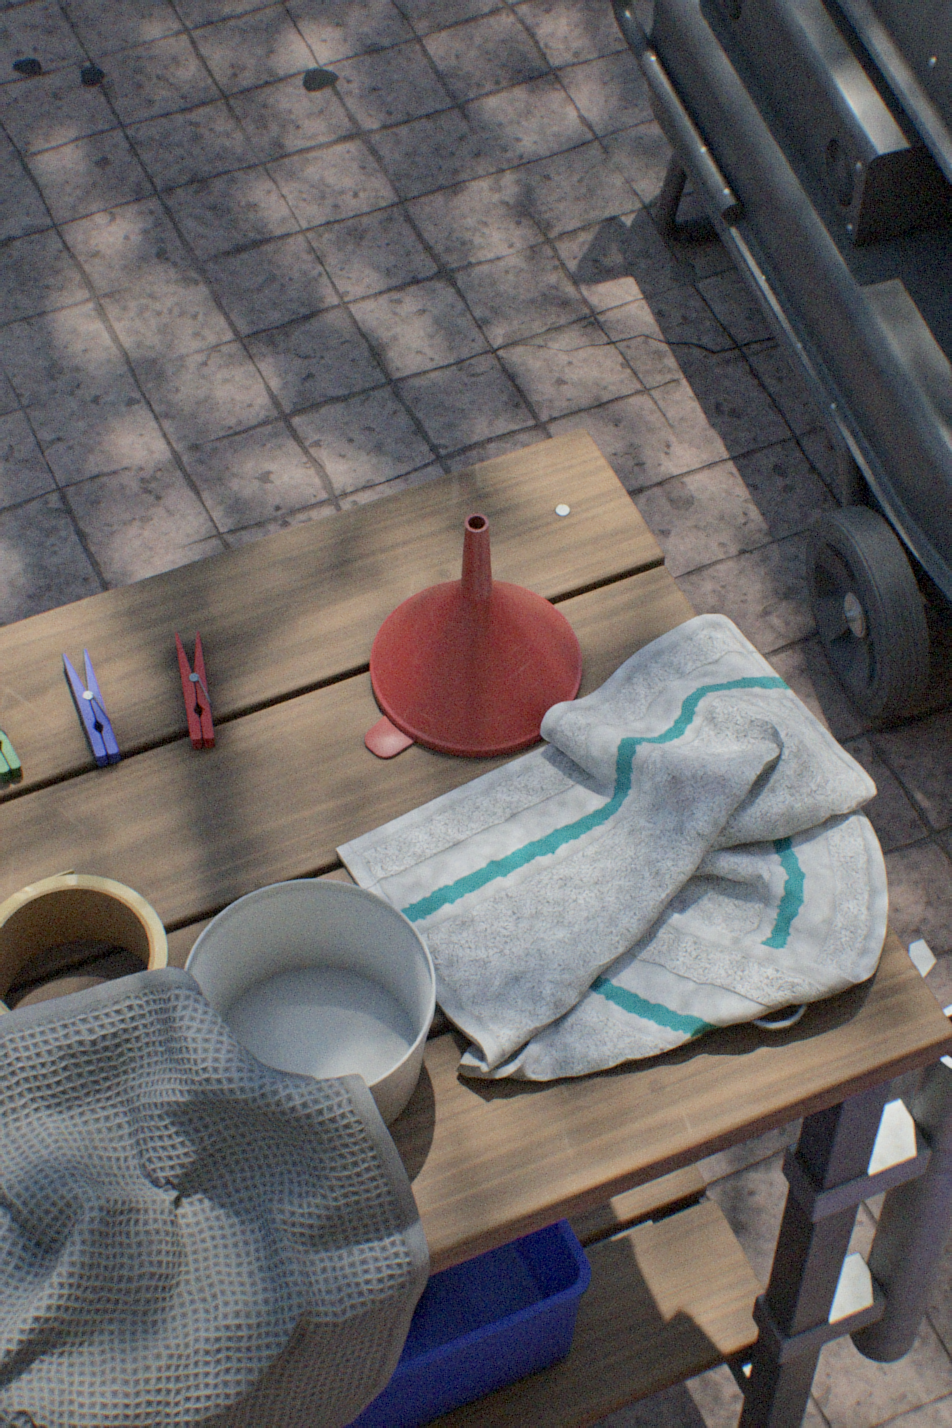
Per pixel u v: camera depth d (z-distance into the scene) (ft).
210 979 4.299
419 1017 4.329
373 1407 5.373
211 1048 4.103
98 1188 4.106
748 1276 5.814
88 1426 3.973
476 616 4.618
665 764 4.533
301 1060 4.352
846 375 7.281
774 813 4.535
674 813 4.503
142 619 4.878
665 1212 5.947
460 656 4.645
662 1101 4.327
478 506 5.038
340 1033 4.381
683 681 4.771
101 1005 4.207
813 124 7.306
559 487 5.066
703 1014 4.344
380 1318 4.208
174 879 4.561
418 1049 4.138
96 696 4.740
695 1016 4.348
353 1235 4.156
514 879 4.549
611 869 4.518
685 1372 5.692
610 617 4.891
